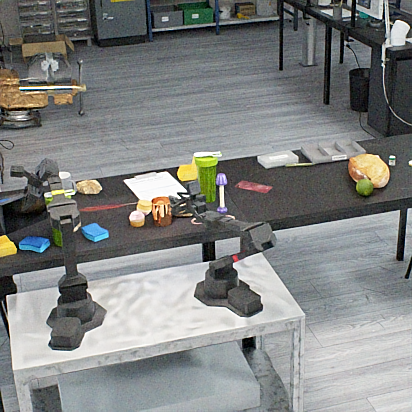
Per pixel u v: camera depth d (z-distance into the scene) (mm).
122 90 7279
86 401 2988
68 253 2705
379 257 4385
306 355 3608
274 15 9230
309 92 7051
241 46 8555
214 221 2832
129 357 2713
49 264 3035
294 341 2881
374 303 3974
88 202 3433
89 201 3442
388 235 4610
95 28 8691
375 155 3804
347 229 4694
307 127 6258
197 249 4533
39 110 6842
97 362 2686
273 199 3401
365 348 3641
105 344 2717
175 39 8923
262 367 3300
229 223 2787
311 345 3675
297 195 3430
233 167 3728
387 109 5678
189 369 3142
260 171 3676
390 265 4303
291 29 9171
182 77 7589
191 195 2941
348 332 3758
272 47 8477
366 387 3392
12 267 2996
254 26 9361
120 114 6680
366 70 6611
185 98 7011
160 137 6163
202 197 3022
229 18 9165
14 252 3040
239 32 9121
